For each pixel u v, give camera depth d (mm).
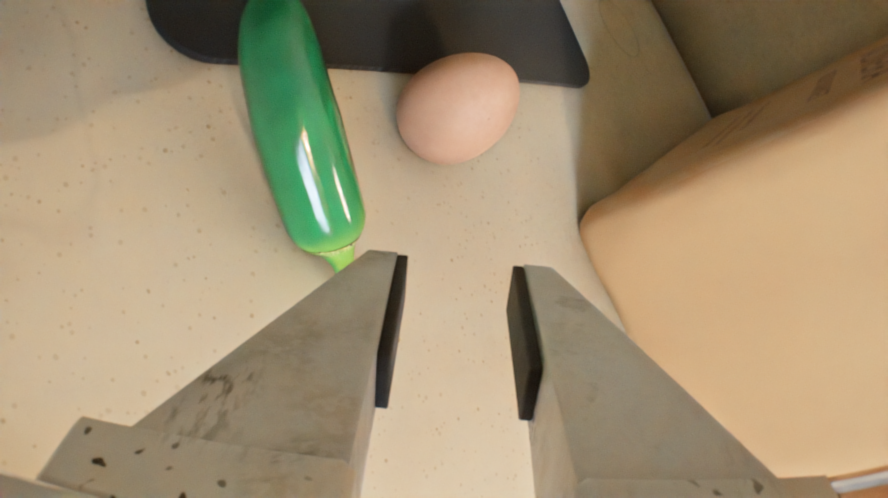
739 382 306
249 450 56
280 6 171
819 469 286
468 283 267
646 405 74
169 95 198
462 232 275
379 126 262
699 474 62
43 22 172
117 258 169
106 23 189
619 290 331
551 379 79
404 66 280
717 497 55
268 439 62
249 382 71
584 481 58
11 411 135
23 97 162
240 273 196
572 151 366
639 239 314
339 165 193
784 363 287
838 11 490
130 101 188
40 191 159
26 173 157
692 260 302
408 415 222
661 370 82
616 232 320
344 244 203
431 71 242
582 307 99
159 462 53
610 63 453
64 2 180
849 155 238
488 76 233
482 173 299
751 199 273
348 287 98
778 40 534
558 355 84
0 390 134
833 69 432
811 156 249
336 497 53
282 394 70
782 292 278
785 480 57
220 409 66
